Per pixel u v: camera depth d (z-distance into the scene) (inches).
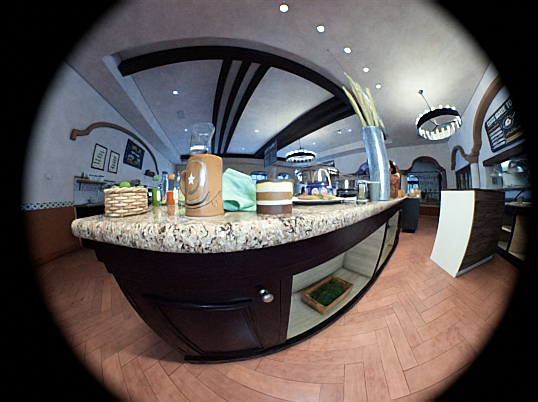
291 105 141.19
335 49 26.36
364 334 10.56
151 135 102.63
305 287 37.98
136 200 6.78
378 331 8.81
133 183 84.14
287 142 275.73
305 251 11.89
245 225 7.84
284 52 45.75
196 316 7.23
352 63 34.40
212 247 6.63
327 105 119.62
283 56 51.19
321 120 162.06
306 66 62.58
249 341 10.00
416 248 38.50
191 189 8.50
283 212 11.20
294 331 17.47
